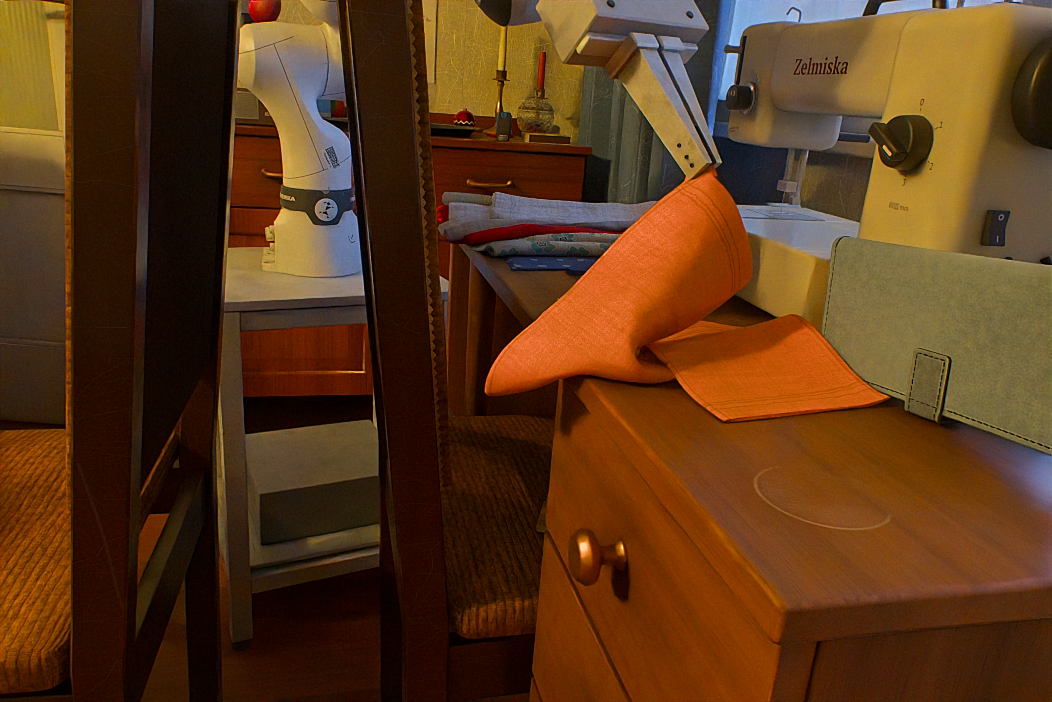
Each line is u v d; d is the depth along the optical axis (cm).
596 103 207.8
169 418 74.8
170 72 61.1
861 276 52.3
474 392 114.9
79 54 48.8
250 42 115.5
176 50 62.3
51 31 174.8
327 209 127.0
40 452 89.5
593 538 46.8
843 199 153.8
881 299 50.8
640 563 45.5
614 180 191.8
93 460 57.2
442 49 218.3
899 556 33.0
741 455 41.5
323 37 120.6
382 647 117.5
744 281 56.6
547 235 91.8
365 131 55.4
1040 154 52.4
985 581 31.7
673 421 45.3
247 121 178.7
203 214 81.3
